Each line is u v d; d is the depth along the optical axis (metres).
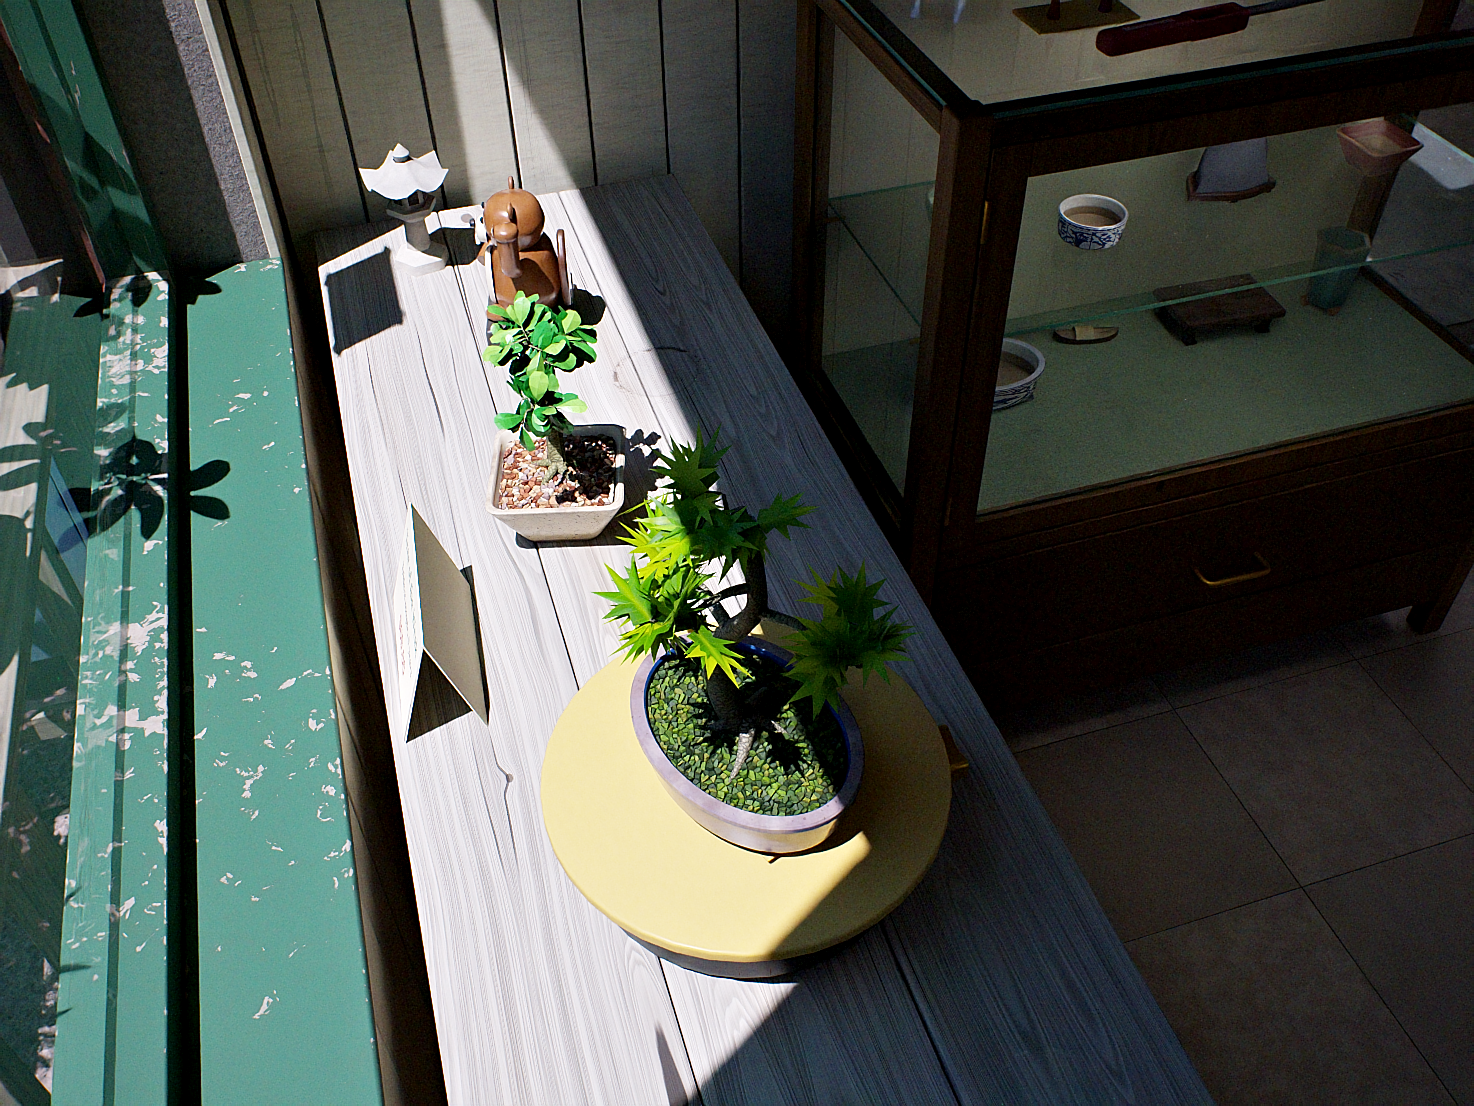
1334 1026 1.522
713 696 0.773
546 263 1.240
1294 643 1.954
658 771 0.772
